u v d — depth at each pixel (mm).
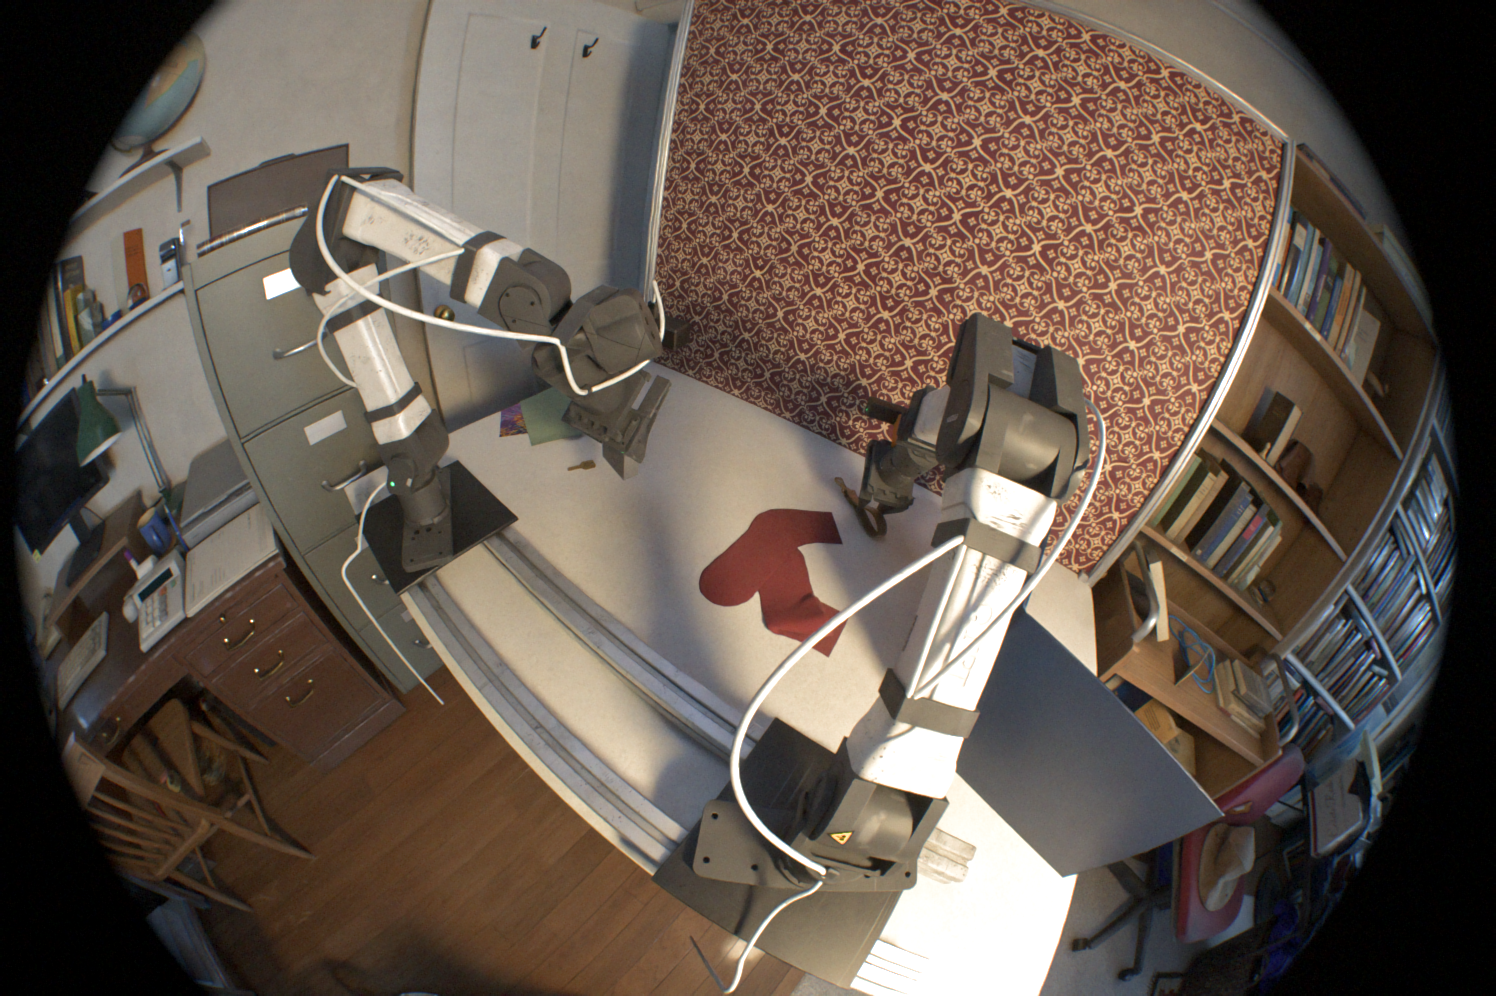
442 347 1117
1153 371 466
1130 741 218
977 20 316
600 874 794
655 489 696
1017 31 293
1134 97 248
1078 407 218
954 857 287
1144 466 538
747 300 866
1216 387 388
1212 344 370
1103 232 419
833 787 224
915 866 267
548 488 654
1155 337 440
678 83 649
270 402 455
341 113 495
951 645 211
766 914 238
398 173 255
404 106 642
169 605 298
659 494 688
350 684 775
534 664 426
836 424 893
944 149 500
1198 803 151
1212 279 323
